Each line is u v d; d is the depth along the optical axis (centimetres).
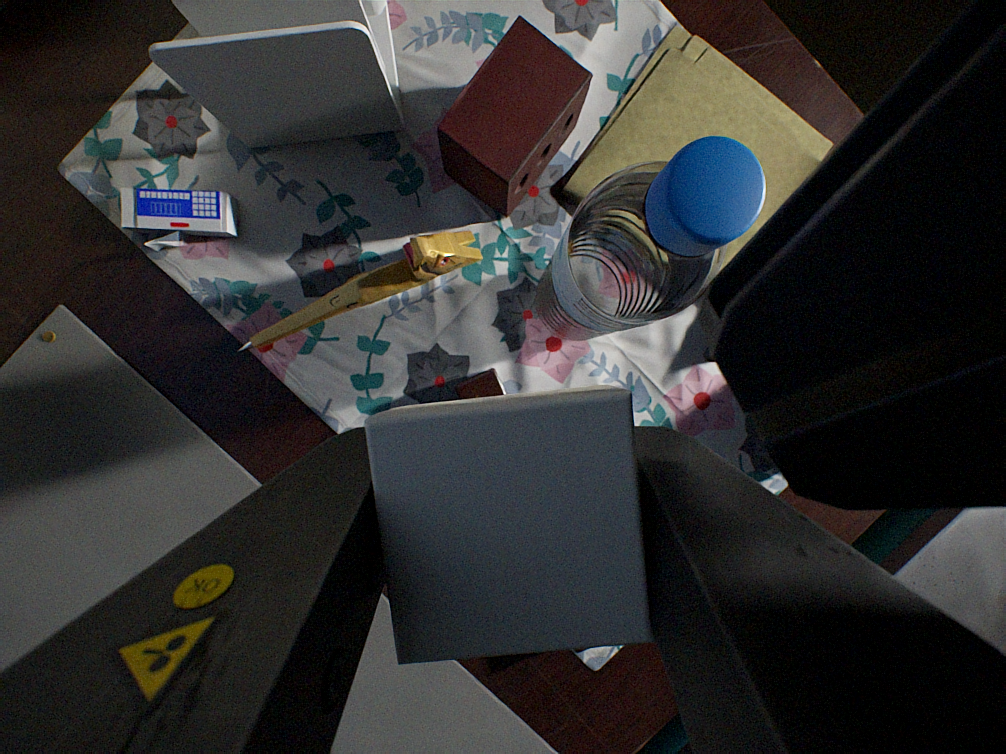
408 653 8.0
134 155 26.3
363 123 25.4
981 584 29.0
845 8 99.3
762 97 27.0
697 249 10.7
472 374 27.9
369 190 26.9
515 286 27.6
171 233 26.3
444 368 27.8
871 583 5.8
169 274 26.9
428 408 8.2
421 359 27.7
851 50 100.0
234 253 26.9
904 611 5.4
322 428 27.9
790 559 6.2
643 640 7.9
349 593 6.8
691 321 28.1
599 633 7.9
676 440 9.2
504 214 26.8
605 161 26.8
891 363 5.8
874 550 31.4
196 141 26.4
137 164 26.3
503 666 29.4
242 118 23.5
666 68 26.6
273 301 27.2
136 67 26.1
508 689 29.6
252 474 28.0
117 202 26.5
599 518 7.7
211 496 27.7
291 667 5.0
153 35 26.0
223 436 27.8
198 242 26.8
